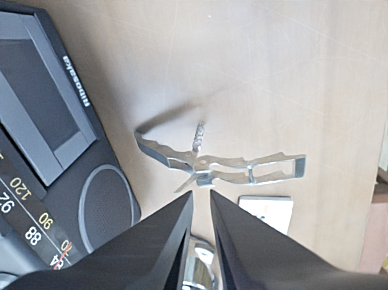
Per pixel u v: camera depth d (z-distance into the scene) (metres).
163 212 0.073
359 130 0.216
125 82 0.206
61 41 0.191
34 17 0.160
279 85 0.199
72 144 0.174
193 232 0.302
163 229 0.061
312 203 0.265
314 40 0.180
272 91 0.202
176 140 0.233
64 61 0.186
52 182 0.152
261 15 0.173
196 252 0.283
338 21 0.172
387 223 0.631
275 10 0.171
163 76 0.201
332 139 0.222
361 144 0.223
